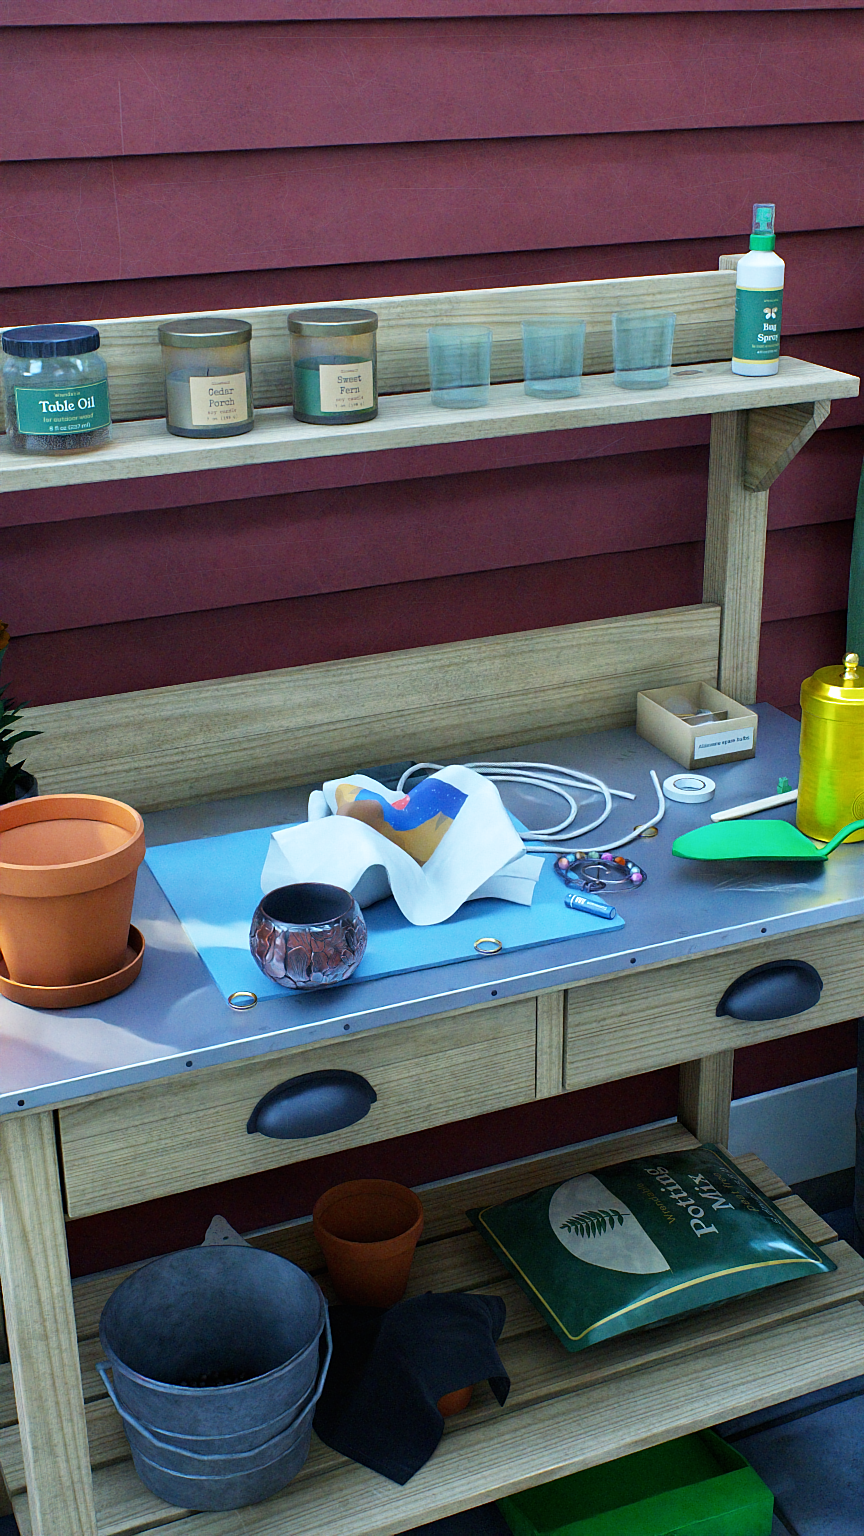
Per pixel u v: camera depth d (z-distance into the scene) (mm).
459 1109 1470
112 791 1693
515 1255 1867
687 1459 1994
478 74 1679
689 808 1704
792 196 1851
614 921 1494
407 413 1588
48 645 1712
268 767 1749
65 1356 1405
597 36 1714
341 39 1621
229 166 1621
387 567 1816
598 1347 1814
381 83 1646
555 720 1860
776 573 2011
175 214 1614
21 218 1564
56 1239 1364
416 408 1606
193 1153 1383
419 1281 1908
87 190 1579
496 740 1841
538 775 1766
